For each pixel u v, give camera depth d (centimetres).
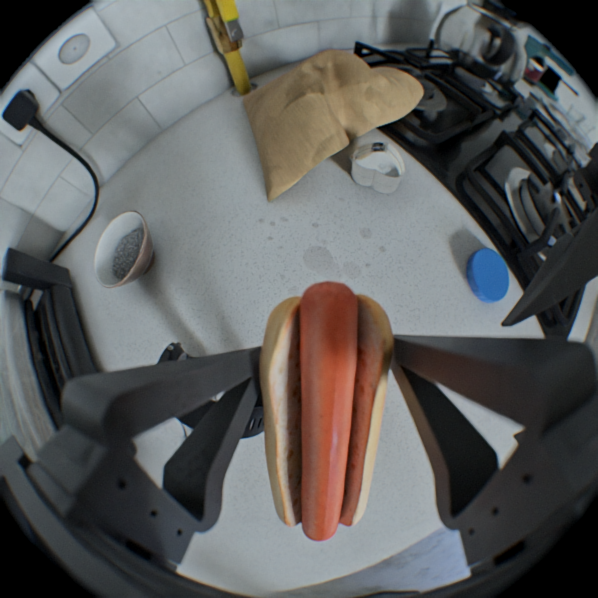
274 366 7.5
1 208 10.1
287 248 18.7
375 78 12.7
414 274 17.3
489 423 14.2
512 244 16.0
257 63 22.0
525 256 14.6
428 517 13.0
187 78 18.7
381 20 18.4
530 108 19.1
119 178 23.2
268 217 19.3
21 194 12.3
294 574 12.8
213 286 18.8
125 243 18.3
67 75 6.5
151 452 16.8
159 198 21.3
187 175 21.4
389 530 13.3
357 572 14.8
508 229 15.1
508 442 13.3
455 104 19.6
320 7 14.4
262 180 20.1
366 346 7.4
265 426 8.3
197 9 9.2
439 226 17.7
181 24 10.4
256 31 16.3
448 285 16.8
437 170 18.0
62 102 9.0
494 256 15.6
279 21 15.7
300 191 19.5
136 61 11.9
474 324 16.0
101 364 18.9
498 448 13.4
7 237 13.4
